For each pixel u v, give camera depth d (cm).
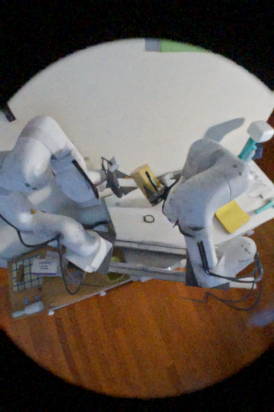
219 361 109.2
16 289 90.2
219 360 109.5
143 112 52.9
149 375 107.3
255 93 59.7
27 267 96.3
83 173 38.1
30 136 25.4
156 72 42.2
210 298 131.1
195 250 31.9
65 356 113.0
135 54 35.8
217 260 33.7
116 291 135.7
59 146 31.3
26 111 37.5
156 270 62.4
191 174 37.7
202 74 46.7
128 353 115.0
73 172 38.1
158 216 76.9
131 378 106.4
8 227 74.6
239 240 38.1
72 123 46.7
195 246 31.2
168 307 129.3
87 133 51.8
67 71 33.6
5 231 76.1
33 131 25.7
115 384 104.0
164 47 34.4
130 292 135.2
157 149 71.2
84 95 41.0
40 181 27.2
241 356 109.0
